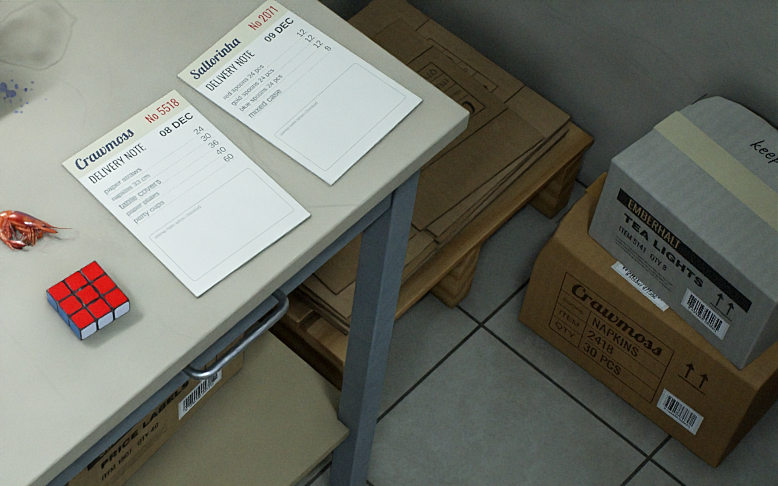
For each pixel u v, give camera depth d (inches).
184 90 69.38
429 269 99.78
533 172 103.78
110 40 70.78
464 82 104.80
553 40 104.28
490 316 105.58
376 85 69.52
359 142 67.90
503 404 102.12
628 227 93.71
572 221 98.08
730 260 88.05
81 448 61.01
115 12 71.63
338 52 70.45
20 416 61.05
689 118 93.11
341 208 66.27
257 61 70.12
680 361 95.57
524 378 103.13
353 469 94.49
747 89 94.47
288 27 71.16
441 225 99.26
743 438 101.11
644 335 96.51
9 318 63.30
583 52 102.89
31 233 65.22
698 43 95.08
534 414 101.78
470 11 108.61
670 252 91.77
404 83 69.75
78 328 62.22
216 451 90.49
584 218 98.13
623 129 104.61
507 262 107.73
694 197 90.19
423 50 106.18
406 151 67.84
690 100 98.49
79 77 69.67
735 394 93.75
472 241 100.92
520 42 106.80
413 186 73.54
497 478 99.42
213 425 91.34
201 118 68.45
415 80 69.85
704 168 91.23
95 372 62.09
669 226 90.59
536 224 109.37
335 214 66.11
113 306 62.75
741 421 95.26
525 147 102.12
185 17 71.53
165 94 69.25
